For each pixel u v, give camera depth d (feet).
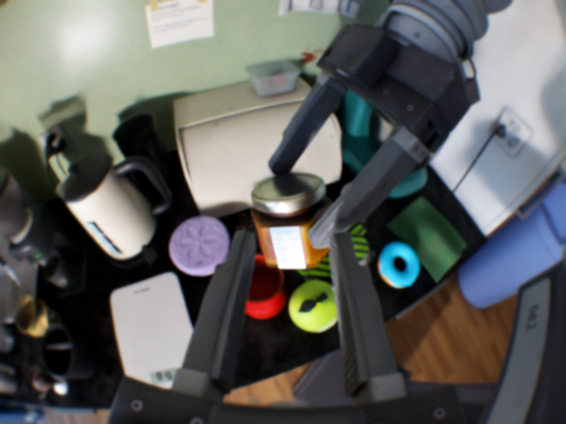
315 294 1.130
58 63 0.947
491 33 0.930
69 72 1.058
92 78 1.214
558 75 0.589
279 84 1.727
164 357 1.072
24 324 0.785
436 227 1.681
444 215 1.774
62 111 1.239
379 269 1.455
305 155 1.625
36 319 0.822
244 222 1.695
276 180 0.720
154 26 1.170
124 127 1.415
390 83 0.388
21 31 0.552
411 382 2.060
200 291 1.388
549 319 0.389
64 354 0.932
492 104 1.228
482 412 0.811
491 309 3.801
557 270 0.458
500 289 3.123
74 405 0.759
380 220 1.732
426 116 0.341
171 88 1.643
